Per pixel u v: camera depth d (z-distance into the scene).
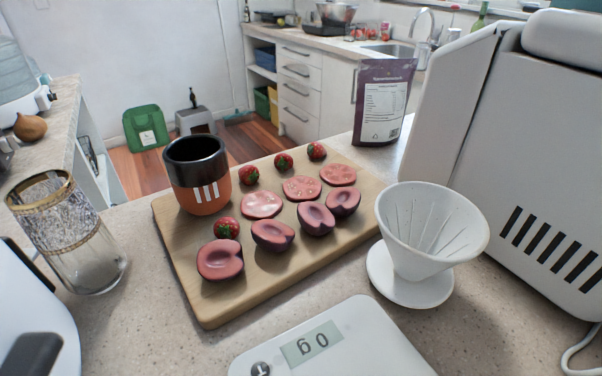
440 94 0.346
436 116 0.363
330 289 0.331
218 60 2.543
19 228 0.383
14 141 0.481
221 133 2.614
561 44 0.222
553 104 0.243
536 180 0.279
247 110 3.009
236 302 0.289
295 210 0.406
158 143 2.379
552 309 0.307
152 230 0.395
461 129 0.339
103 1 1.809
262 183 0.455
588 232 0.250
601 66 0.206
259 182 0.457
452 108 0.339
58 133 0.641
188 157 0.392
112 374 0.242
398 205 0.330
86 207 0.261
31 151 0.569
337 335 0.269
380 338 0.267
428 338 0.284
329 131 1.920
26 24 1.620
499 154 0.305
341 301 0.319
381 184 0.462
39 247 0.238
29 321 0.170
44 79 0.911
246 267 0.326
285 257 0.339
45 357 0.148
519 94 0.265
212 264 0.302
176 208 0.401
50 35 1.730
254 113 3.000
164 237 0.356
